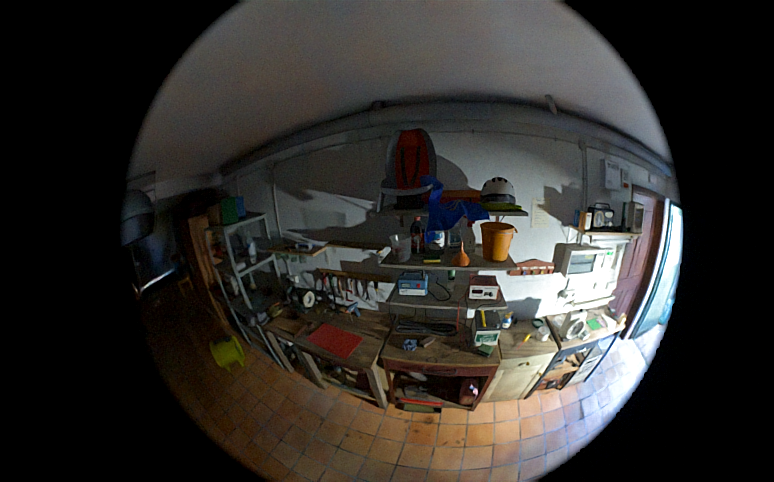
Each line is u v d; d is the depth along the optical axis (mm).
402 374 1651
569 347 837
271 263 1874
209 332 1774
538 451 419
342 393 1452
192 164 1016
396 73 707
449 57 552
